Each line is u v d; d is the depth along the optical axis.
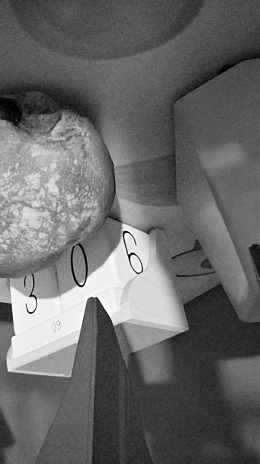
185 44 0.192
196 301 0.505
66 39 0.177
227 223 0.201
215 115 0.204
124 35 0.181
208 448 0.451
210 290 0.493
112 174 0.213
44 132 0.192
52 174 0.185
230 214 0.200
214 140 0.204
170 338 0.523
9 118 0.184
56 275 0.319
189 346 0.500
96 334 0.119
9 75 0.187
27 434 0.715
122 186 0.280
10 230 0.185
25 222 0.185
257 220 0.194
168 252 0.327
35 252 0.196
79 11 0.166
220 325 0.474
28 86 0.195
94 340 0.117
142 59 0.195
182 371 0.500
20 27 0.166
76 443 0.095
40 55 0.181
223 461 0.432
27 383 0.737
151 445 0.511
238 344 0.453
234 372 0.449
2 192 0.179
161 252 0.320
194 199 0.245
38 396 0.706
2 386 0.802
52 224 0.192
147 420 0.524
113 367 0.123
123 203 0.296
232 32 0.189
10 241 0.189
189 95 0.212
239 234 0.198
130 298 0.267
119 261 0.289
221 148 0.202
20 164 0.180
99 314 0.127
